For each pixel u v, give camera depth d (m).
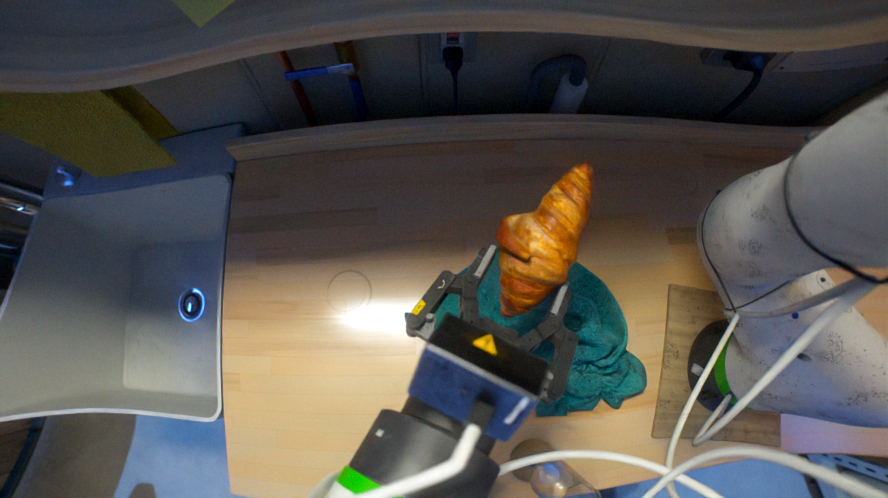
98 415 1.448
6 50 0.269
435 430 0.267
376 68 0.702
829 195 0.190
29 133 0.407
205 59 0.276
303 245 0.682
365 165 0.719
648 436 0.590
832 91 0.738
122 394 0.835
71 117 0.384
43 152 0.795
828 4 0.272
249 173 0.721
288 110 0.794
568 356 0.340
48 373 0.756
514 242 0.358
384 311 0.652
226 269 0.673
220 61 0.282
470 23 0.276
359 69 0.700
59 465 1.398
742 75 0.692
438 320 0.632
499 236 0.372
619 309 0.591
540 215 0.365
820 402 0.381
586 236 0.681
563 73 0.732
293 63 0.661
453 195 0.702
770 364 0.415
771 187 0.273
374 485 0.247
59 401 0.737
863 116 0.175
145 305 1.008
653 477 0.571
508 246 0.362
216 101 0.725
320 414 0.610
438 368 0.229
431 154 0.723
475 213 0.693
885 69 0.693
